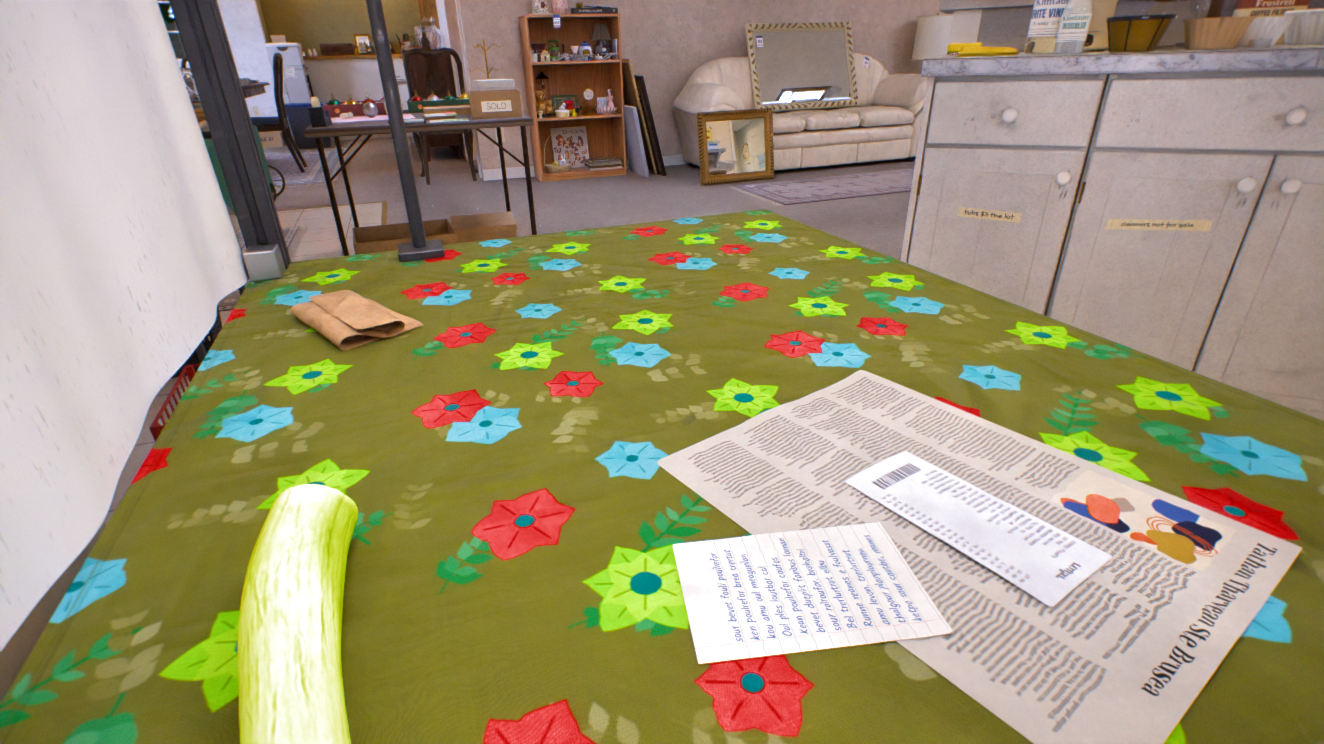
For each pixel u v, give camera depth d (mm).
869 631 307
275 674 252
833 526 375
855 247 898
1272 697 274
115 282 515
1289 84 1363
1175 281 1579
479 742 263
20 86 436
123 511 407
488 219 3340
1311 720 264
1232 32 1440
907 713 270
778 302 711
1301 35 1589
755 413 495
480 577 347
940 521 374
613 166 5635
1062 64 1486
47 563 349
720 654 298
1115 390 513
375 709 278
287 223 4292
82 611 333
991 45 2086
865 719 268
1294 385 1566
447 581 345
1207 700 273
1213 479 408
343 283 811
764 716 270
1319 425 461
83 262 470
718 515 388
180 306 617
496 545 369
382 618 323
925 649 298
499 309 714
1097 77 1503
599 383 547
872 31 6254
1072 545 354
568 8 5290
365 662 300
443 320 688
